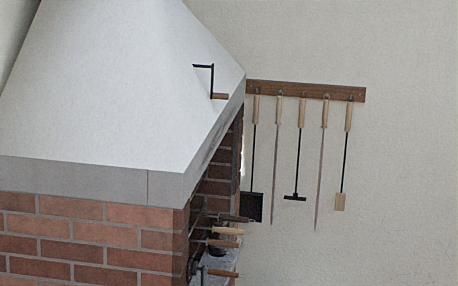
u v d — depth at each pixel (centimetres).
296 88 412.1
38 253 303.0
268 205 439.8
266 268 453.0
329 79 408.6
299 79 412.2
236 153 382.6
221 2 408.2
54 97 295.7
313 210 434.7
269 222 443.1
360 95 405.7
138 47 296.5
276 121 413.3
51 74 299.1
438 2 384.0
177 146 281.5
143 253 292.0
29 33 306.6
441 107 400.3
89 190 288.3
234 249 399.8
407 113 405.2
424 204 419.2
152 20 305.7
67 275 302.9
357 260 438.5
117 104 290.3
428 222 421.9
